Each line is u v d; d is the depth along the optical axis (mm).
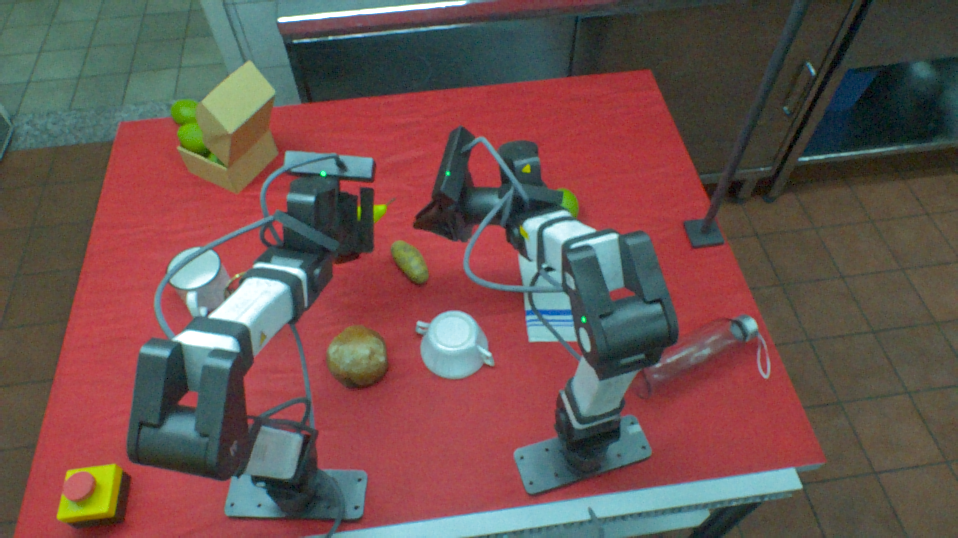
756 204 2256
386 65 1607
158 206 1297
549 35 1604
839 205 2249
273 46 2256
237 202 1300
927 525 1645
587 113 1436
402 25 1498
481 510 953
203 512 957
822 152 2116
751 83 1794
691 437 1012
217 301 1141
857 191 2284
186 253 1137
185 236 1252
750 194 2221
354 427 1029
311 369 1087
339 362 1038
